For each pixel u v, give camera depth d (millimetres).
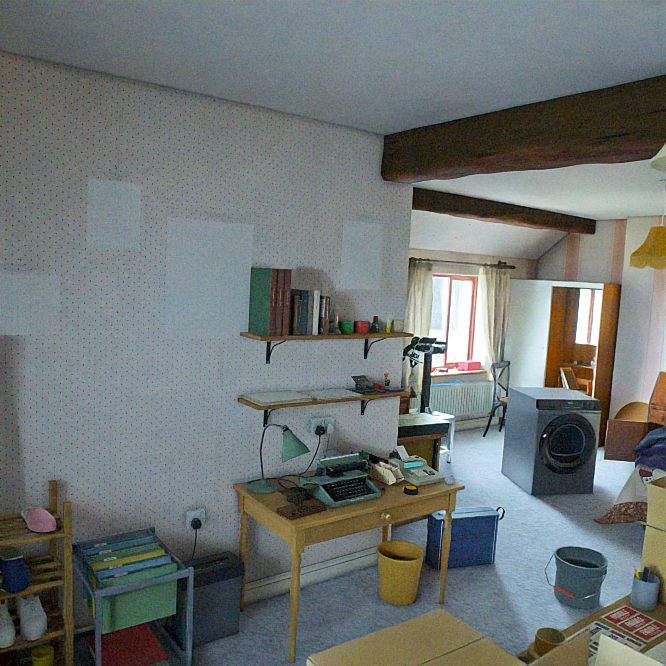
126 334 2752
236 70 2465
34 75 2411
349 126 3325
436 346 5571
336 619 3171
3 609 2375
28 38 2180
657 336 6419
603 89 2416
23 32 2121
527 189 5193
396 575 3299
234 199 2994
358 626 3117
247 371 3141
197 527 3004
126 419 2794
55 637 2381
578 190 5070
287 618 3156
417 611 3287
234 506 3181
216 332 3015
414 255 6616
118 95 2614
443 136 3124
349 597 3400
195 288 2925
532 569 3837
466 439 6950
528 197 5673
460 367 7439
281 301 2960
